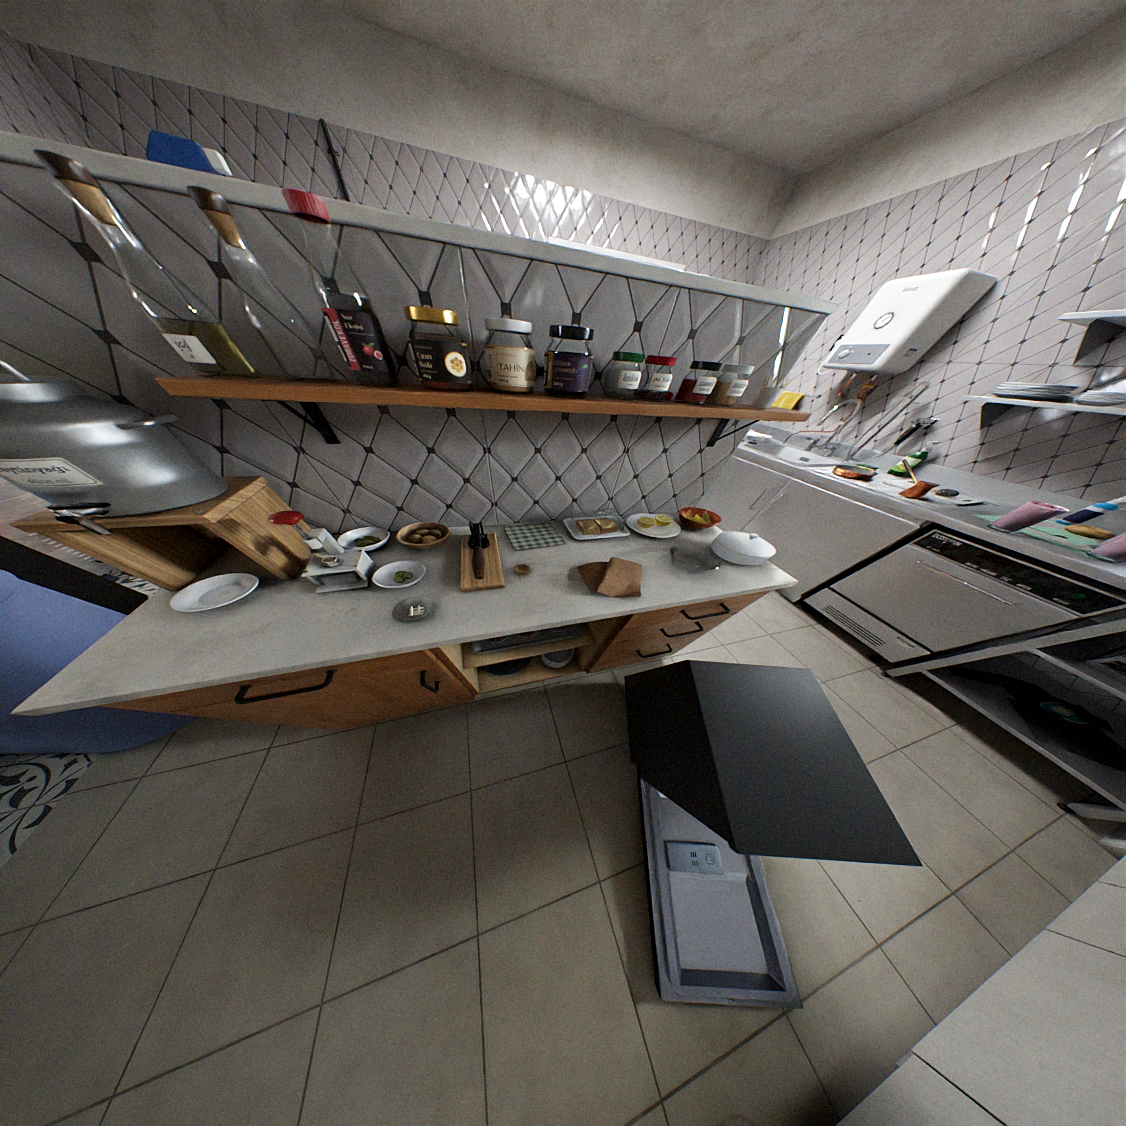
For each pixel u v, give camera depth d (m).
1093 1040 0.483
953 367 1.306
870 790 0.513
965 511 1.111
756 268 2.023
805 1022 0.594
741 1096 0.528
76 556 1.267
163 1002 0.560
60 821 0.750
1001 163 1.111
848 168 1.512
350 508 0.628
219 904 0.660
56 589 1.026
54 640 0.658
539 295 0.406
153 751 0.887
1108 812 0.864
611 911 0.695
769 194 1.742
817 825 0.473
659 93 1.274
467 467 0.612
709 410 0.503
